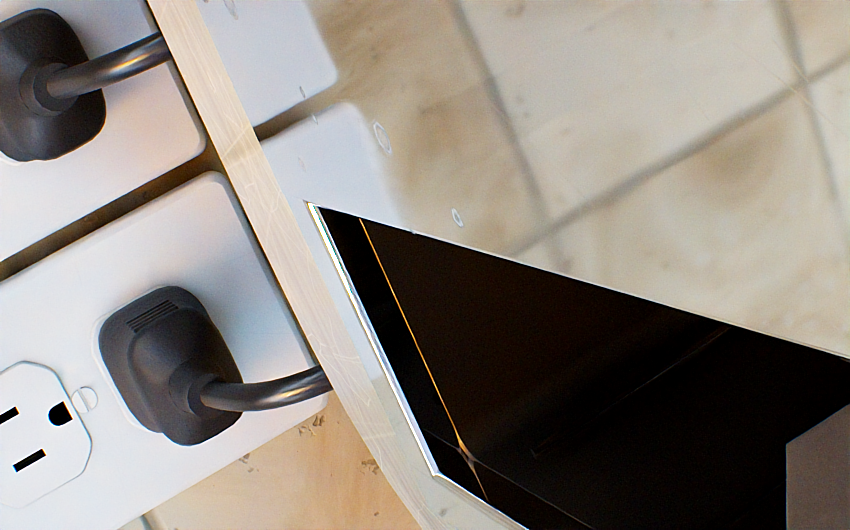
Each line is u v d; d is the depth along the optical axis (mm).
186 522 370
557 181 84
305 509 383
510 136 87
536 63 79
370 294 141
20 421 330
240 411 294
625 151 75
